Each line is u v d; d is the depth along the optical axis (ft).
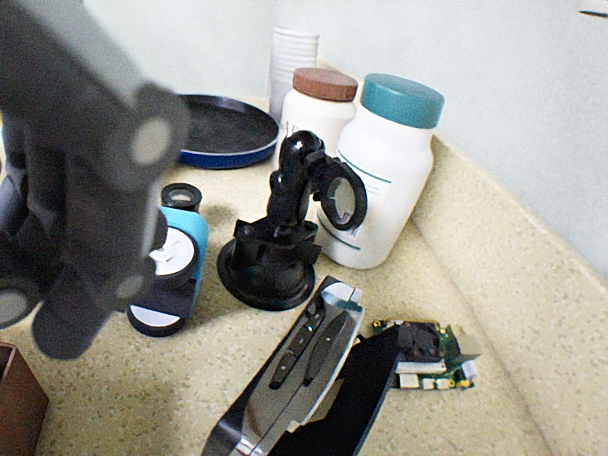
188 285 0.586
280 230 0.716
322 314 0.378
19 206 0.314
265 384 0.322
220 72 3.462
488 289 0.478
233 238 0.921
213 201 1.099
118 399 0.530
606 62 0.217
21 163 0.299
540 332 0.293
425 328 0.478
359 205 0.422
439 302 0.582
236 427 0.287
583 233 0.264
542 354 0.271
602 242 0.220
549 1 0.327
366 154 0.643
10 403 0.368
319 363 0.311
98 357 0.618
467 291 0.552
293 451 0.357
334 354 0.329
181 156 1.257
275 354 0.355
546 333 0.278
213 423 0.470
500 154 0.535
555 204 0.345
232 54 3.335
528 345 0.312
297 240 0.691
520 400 0.279
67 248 0.225
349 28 1.476
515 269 0.405
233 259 0.775
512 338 0.360
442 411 0.349
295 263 0.733
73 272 0.215
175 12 3.242
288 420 0.273
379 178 0.623
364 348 0.451
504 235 0.460
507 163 0.508
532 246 0.369
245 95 3.527
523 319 0.346
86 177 0.166
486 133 0.592
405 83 0.620
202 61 3.445
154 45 3.466
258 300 0.711
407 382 0.419
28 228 0.264
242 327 0.658
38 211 0.265
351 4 1.421
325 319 0.385
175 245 0.628
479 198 0.568
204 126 1.607
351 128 0.717
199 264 0.612
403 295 0.638
